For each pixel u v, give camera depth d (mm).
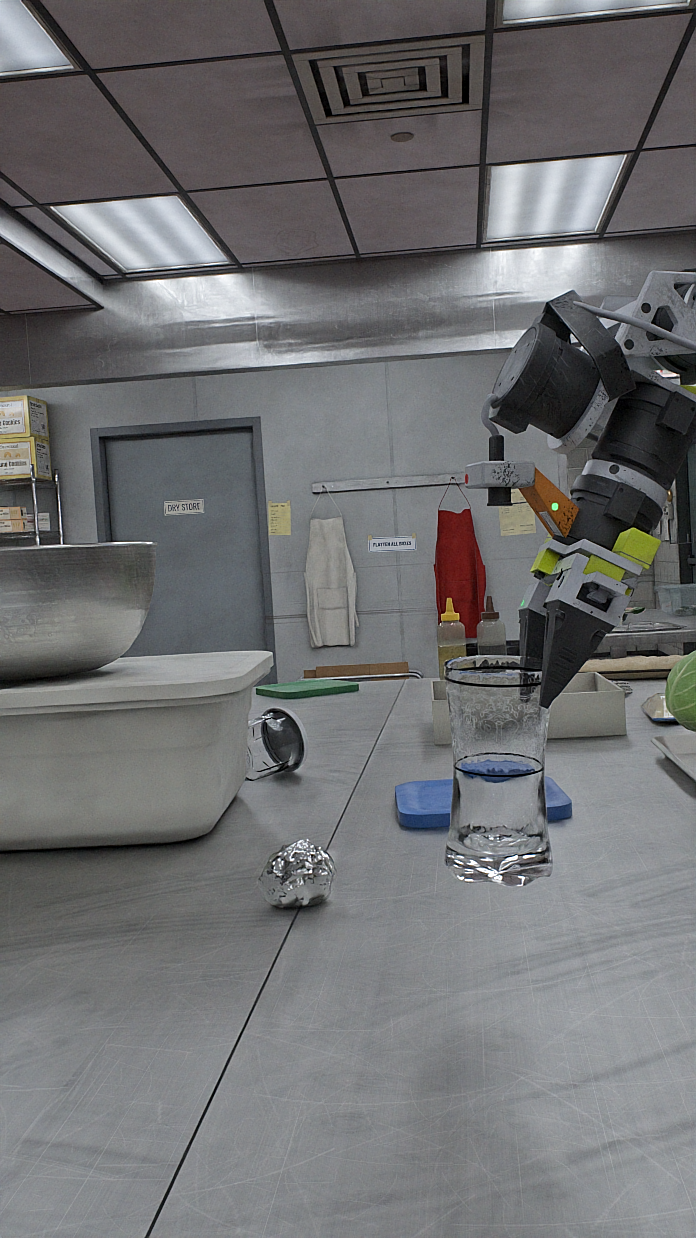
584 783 1497
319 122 4180
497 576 7417
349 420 7447
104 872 1194
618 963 845
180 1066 714
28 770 1273
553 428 779
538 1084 661
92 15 3297
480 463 761
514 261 6033
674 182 5151
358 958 889
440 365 7377
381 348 6118
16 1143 629
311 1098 661
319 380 7450
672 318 765
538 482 771
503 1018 758
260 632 7684
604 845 1181
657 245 5965
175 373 6227
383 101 4165
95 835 1284
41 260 5314
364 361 6210
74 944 965
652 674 2585
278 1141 614
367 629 7509
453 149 4560
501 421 778
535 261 6023
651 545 730
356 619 7428
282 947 926
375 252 6011
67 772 1272
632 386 759
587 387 761
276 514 7518
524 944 898
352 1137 613
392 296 6098
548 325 775
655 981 806
